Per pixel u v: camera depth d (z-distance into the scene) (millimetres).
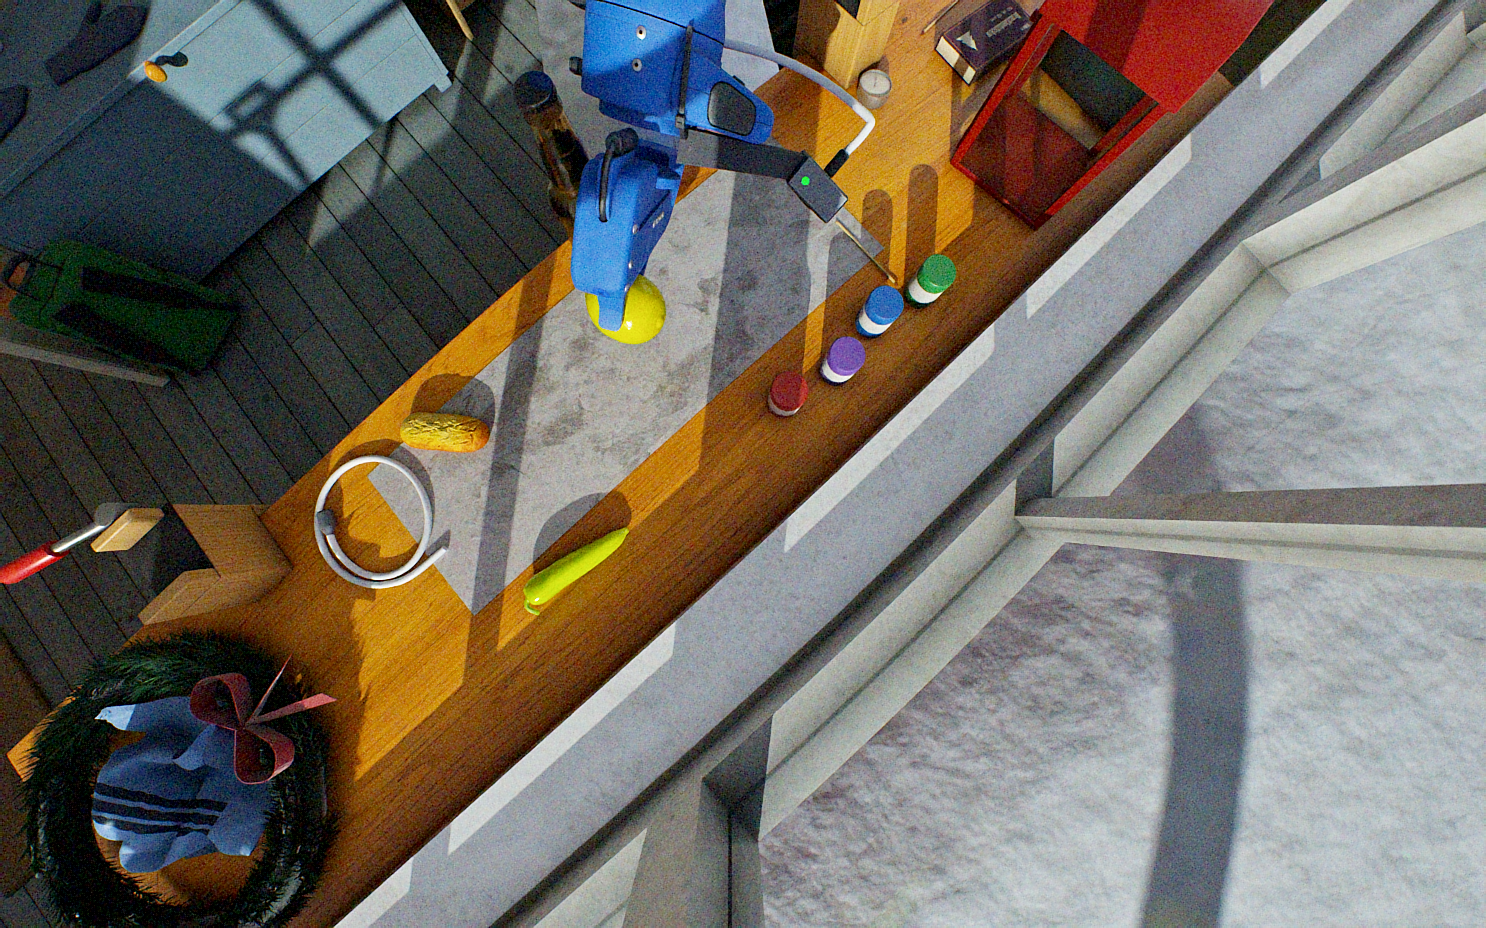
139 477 1273
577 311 486
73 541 372
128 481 1272
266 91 1079
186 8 903
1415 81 410
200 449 1281
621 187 250
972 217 498
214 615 458
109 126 932
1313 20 467
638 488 471
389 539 466
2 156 873
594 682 454
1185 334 386
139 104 940
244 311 1318
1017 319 434
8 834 1173
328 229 1341
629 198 252
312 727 427
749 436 476
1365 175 308
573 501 469
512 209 1345
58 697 1216
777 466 473
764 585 412
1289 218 356
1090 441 377
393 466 472
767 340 484
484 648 457
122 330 1049
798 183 305
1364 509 156
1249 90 458
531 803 394
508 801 394
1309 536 172
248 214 1250
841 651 362
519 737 449
